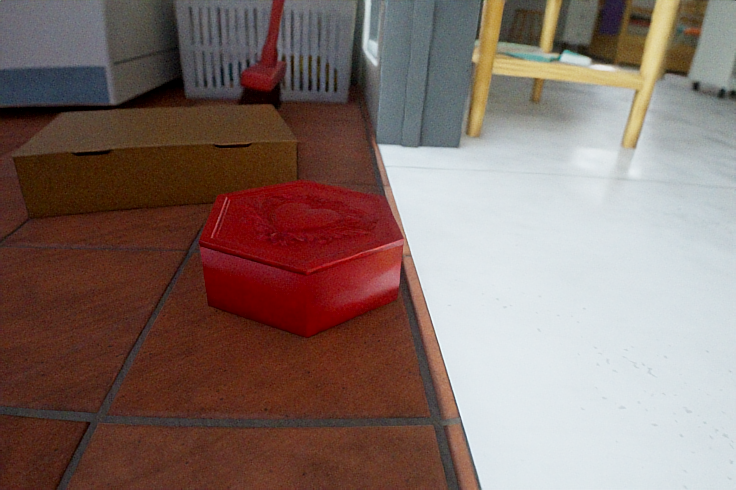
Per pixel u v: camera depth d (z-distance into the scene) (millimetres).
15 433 227
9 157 640
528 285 410
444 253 455
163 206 510
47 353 286
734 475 232
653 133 1161
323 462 235
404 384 290
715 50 2571
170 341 310
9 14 742
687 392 294
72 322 317
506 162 770
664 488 226
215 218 354
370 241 342
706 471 235
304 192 423
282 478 224
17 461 212
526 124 1089
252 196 405
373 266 337
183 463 226
